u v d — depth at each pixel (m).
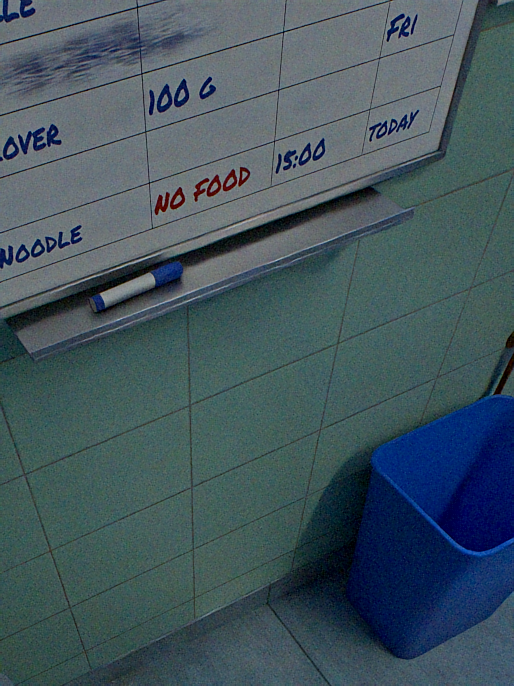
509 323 1.334
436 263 1.094
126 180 0.728
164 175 0.744
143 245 0.798
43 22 0.586
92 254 0.775
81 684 1.633
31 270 0.755
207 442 1.163
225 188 0.793
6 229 0.707
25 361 0.859
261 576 1.670
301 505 1.492
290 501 1.456
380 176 0.882
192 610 1.630
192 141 0.730
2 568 1.156
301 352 1.101
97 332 0.767
